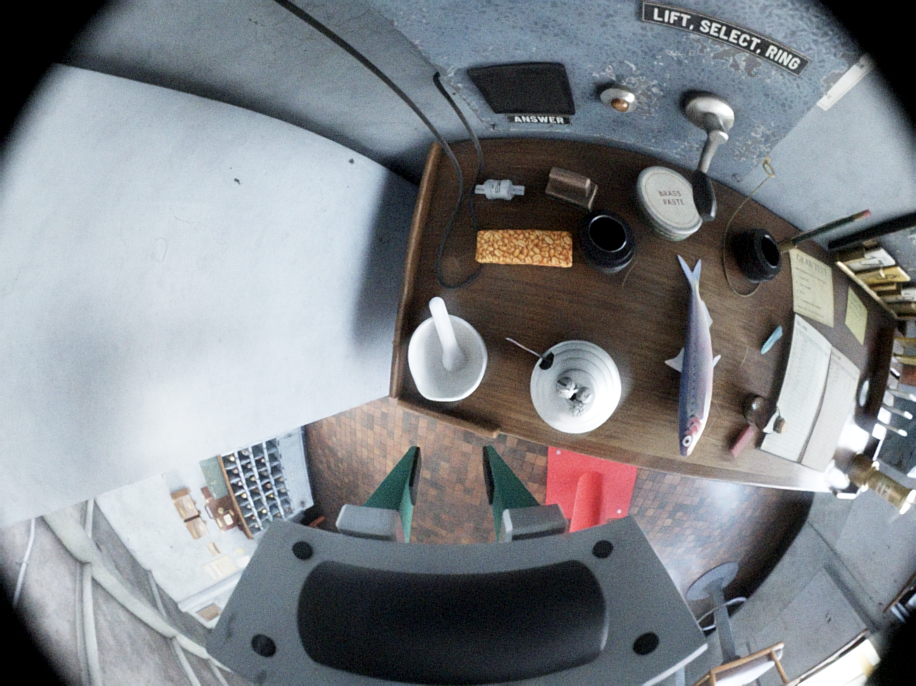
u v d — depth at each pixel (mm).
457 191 346
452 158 263
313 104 185
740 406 212
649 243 252
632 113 85
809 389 122
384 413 1646
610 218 225
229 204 184
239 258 231
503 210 324
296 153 234
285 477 1879
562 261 290
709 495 862
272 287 295
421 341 352
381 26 71
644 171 201
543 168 289
